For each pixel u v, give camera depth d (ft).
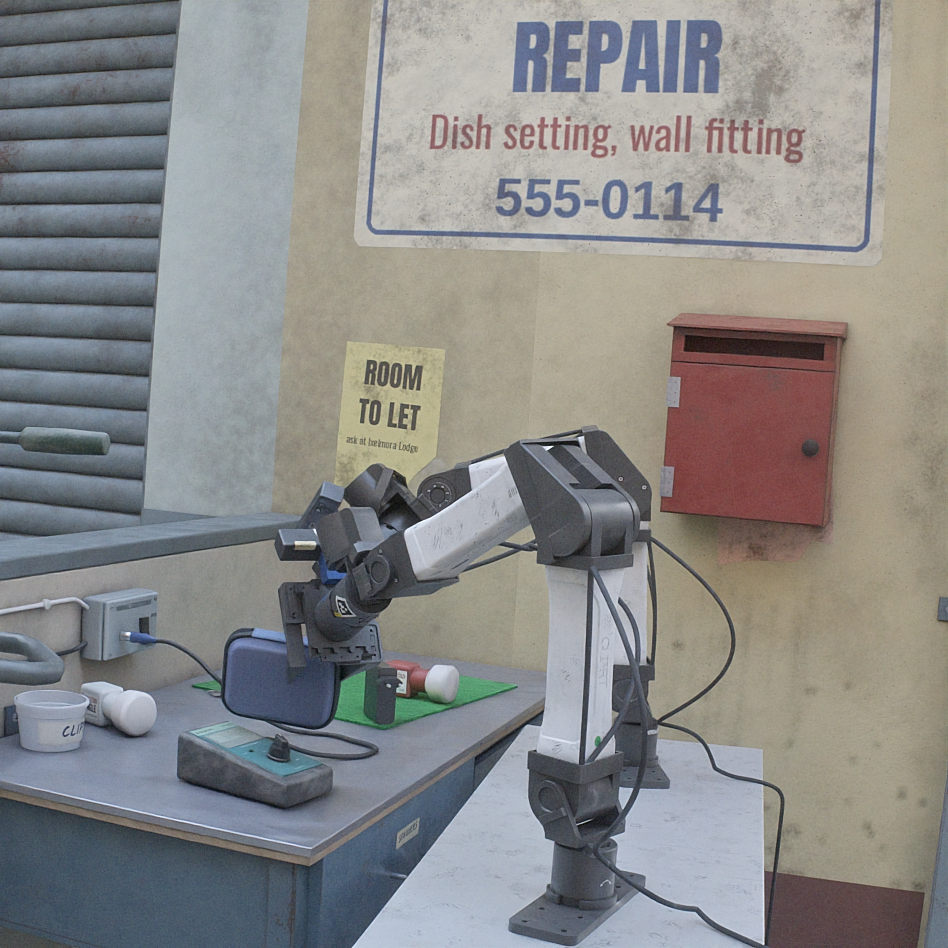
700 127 7.739
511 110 8.107
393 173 8.368
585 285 7.996
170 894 4.850
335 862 4.849
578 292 8.011
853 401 7.512
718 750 6.403
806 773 7.654
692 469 7.425
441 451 8.321
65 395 9.547
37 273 9.611
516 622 8.198
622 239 7.912
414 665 7.055
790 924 7.700
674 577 7.876
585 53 7.946
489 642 8.257
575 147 7.986
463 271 8.240
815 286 7.560
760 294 7.663
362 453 8.488
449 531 4.499
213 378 8.823
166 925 4.861
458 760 6.043
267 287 8.676
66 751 5.514
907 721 7.459
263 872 4.718
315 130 8.536
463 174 8.219
